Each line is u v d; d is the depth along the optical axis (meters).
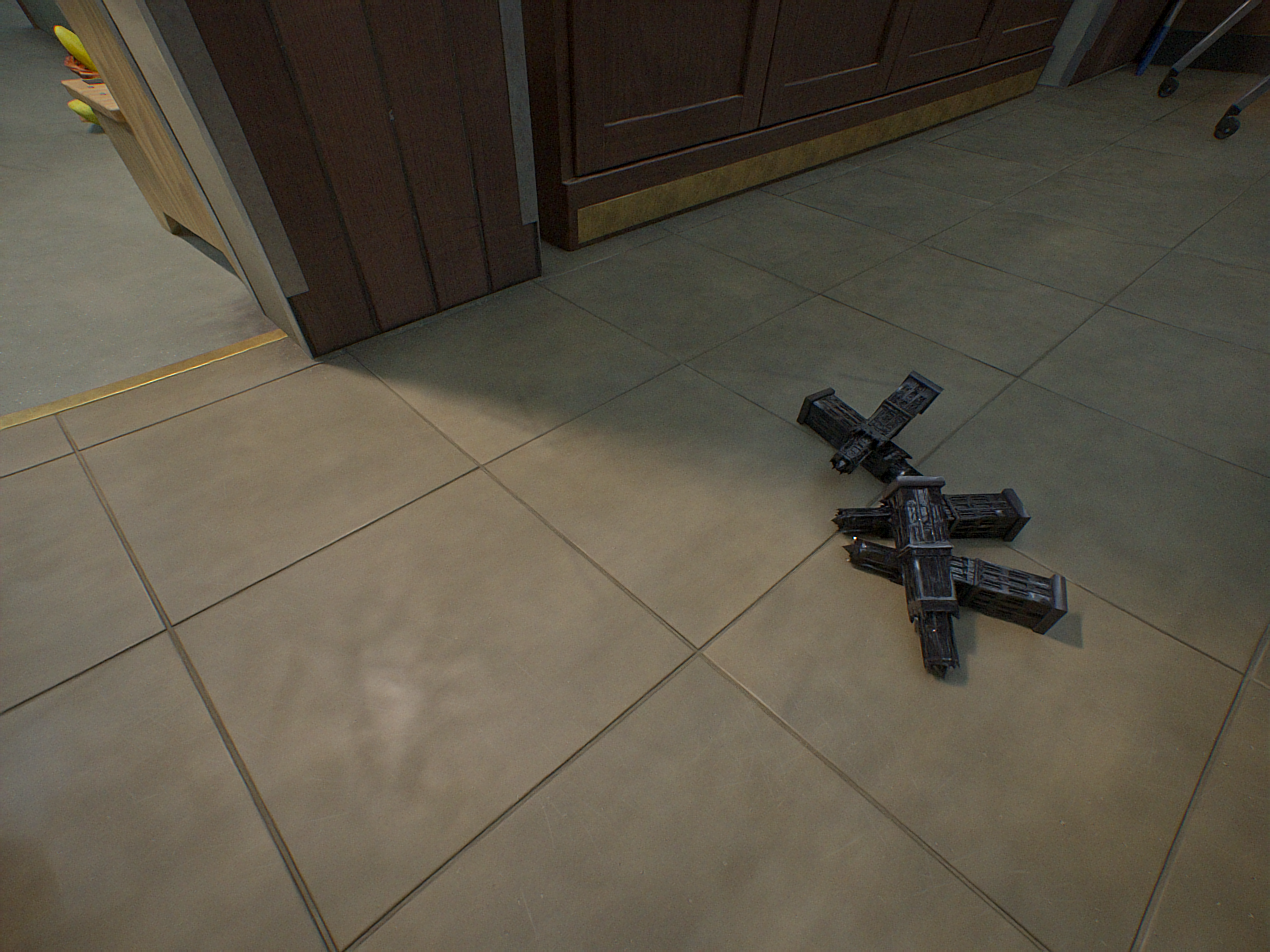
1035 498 0.670
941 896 0.404
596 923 0.389
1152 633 0.551
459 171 0.813
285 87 0.635
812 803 0.443
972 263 1.093
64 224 1.129
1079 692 0.508
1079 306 0.985
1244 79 2.102
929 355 0.872
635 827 0.429
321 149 0.690
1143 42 2.294
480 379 0.807
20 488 0.652
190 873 0.405
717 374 0.826
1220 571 0.603
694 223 1.195
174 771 0.450
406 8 0.665
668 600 0.566
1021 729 0.485
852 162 1.488
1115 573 0.599
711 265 1.062
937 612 0.516
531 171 0.884
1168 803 0.449
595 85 0.926
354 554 0.597
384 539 0.611
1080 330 0.932
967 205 1.296
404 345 0.863
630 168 1.065
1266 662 0.534
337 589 0.567
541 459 0.698
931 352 0.878
